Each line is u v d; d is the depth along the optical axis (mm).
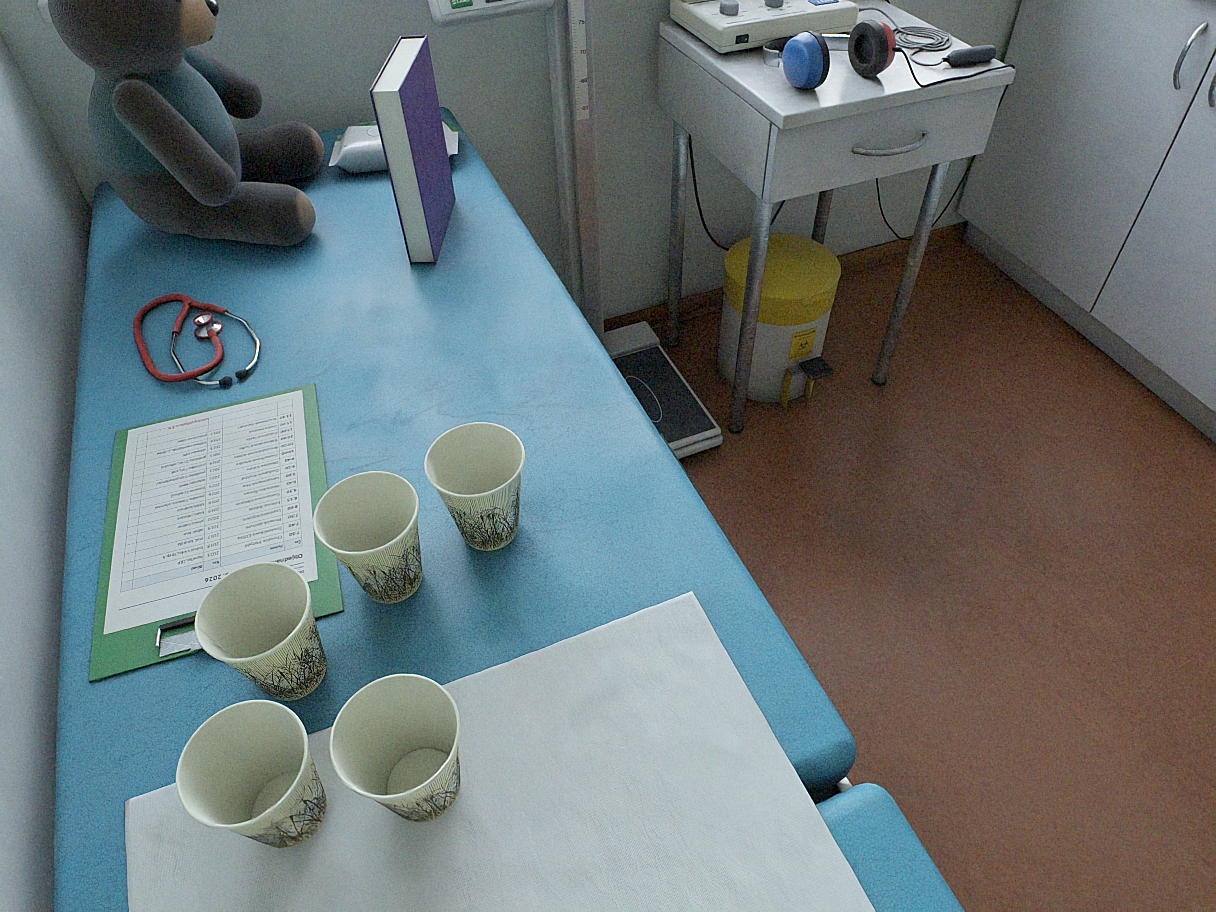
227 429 863
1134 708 1323
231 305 1021
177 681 664
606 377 910
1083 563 1526
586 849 568
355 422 870
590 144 1481
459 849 569
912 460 1717
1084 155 1758
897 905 538
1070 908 1118
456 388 903
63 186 1216
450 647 683
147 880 554
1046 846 1179
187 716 643
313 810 554
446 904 543
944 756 1281
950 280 2155
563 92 1408
